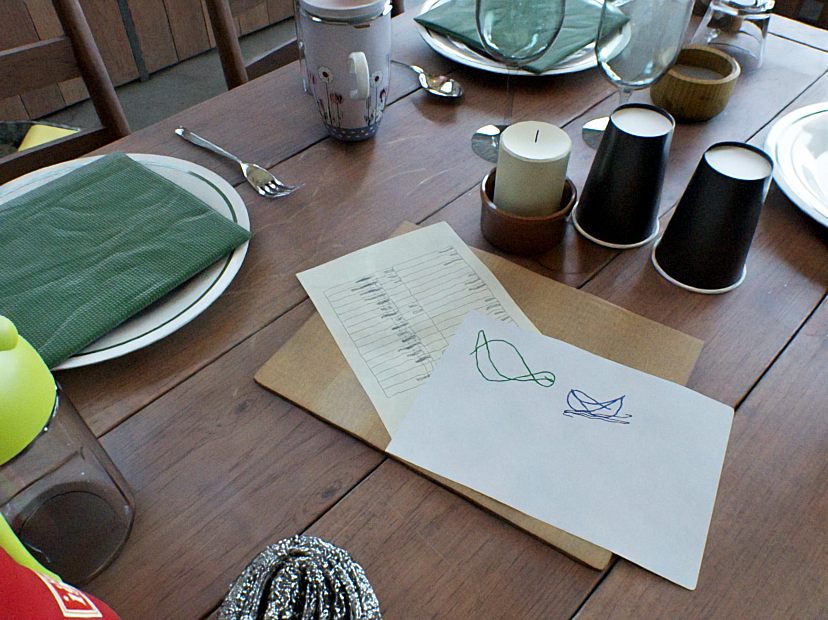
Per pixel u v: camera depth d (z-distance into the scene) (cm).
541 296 58.4
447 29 86.6
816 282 60.3
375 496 46.3
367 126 73.1
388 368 52.8
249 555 43.6
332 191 68.9
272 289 59.6
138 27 219.7
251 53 244.7
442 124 77.3
